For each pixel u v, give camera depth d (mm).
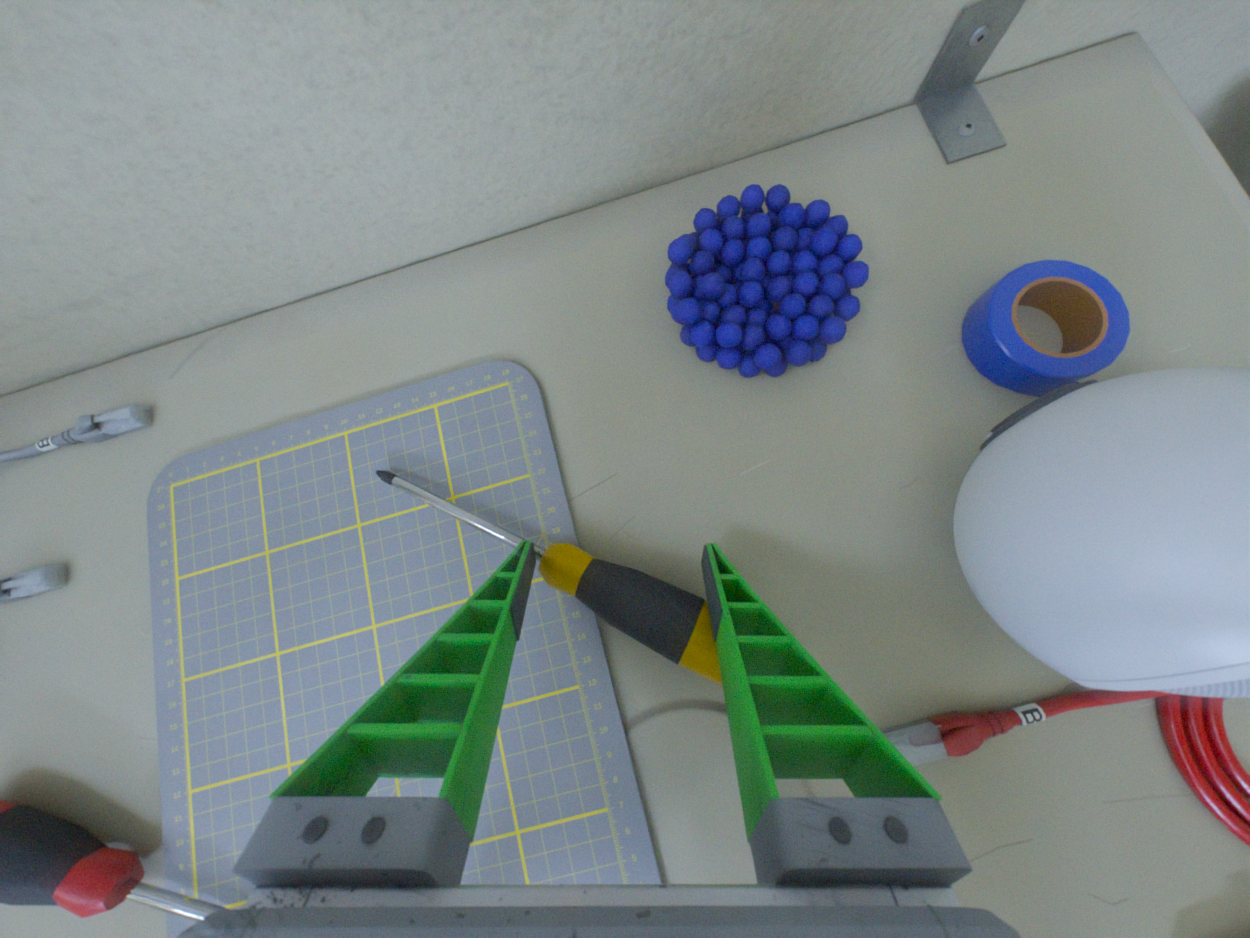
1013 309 184
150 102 147
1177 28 232
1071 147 215
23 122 143
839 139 228
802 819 93
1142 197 207
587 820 180
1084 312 187
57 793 207
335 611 206
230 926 75
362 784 117
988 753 173
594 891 91
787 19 176
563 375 220
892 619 185
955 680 179
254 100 154
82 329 227
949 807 171
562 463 211
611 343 220
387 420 221
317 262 226
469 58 160
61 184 163
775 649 137
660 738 186
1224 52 257
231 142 165
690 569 197
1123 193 208
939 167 220
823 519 195
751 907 79
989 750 173
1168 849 162
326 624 205
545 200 228
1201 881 160
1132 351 195
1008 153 218
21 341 224
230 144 165
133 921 193
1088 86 220
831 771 122
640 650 193
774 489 200
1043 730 173
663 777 183
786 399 206
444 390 221
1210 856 161
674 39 172
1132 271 201
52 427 244
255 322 244
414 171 194
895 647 183
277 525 217
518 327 227
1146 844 163
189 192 178
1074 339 192
